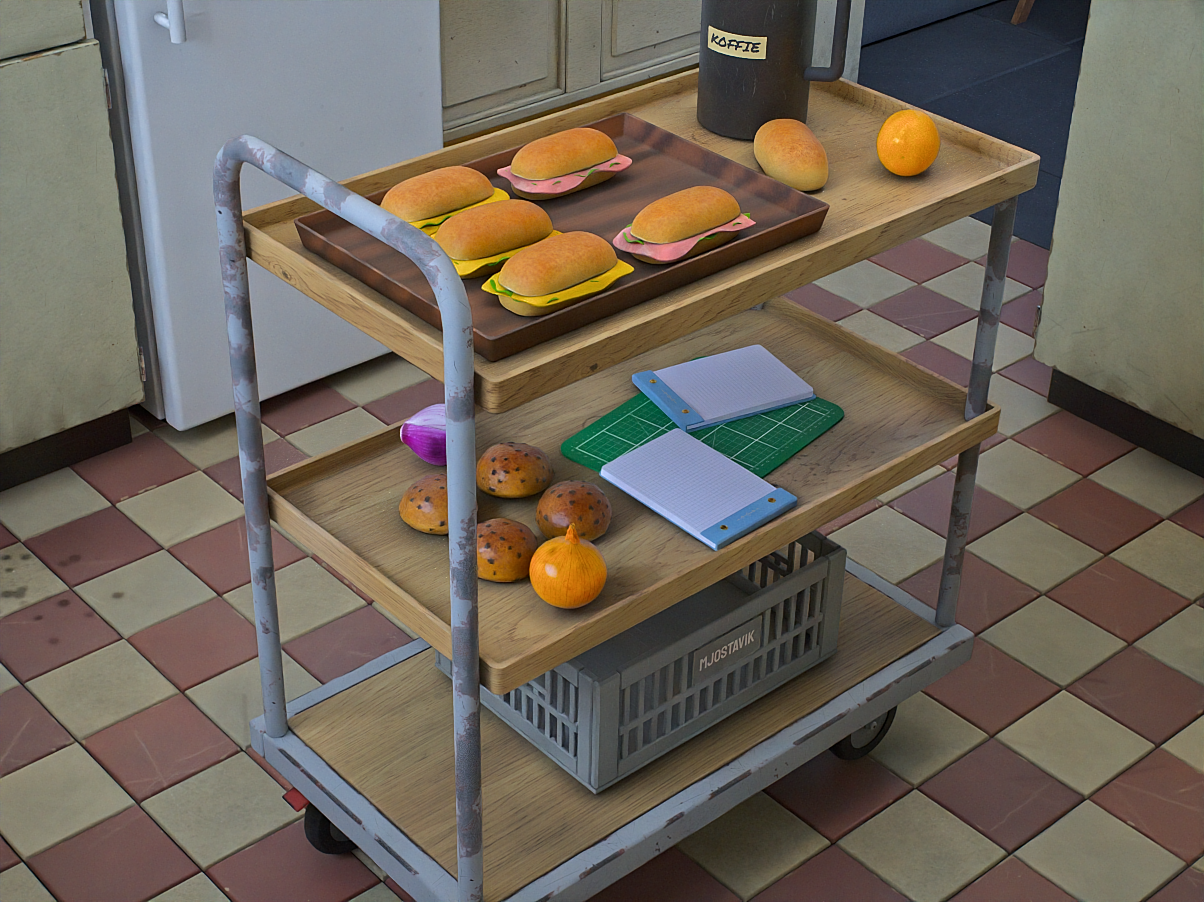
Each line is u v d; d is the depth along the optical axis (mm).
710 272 1894
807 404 2310
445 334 1644
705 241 1907
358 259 1847
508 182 2063
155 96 2797
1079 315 3104
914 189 2081
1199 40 2766
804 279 1902
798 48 2136
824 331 2451
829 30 4324
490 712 2290
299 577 2839
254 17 2854
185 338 3017
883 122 2237
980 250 3807
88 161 2788
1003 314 3582
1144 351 3031
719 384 2323
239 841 2374
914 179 2103
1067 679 2675
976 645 2735
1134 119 2895
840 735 2319
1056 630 2769
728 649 2212
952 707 2619
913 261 3760
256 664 2666
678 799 2172
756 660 2355
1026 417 3269
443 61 3584
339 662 2673
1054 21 4930
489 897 2036
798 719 2296
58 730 2542
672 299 1855
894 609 2479
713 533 2058
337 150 3062
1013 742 2560
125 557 2873
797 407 2303
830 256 1914
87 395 2959
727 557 2016
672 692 2174
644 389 2317
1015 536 2968
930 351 3457
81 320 2894
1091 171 2988
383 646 2705
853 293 3641
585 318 1797
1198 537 2976
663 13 3915
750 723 2283
